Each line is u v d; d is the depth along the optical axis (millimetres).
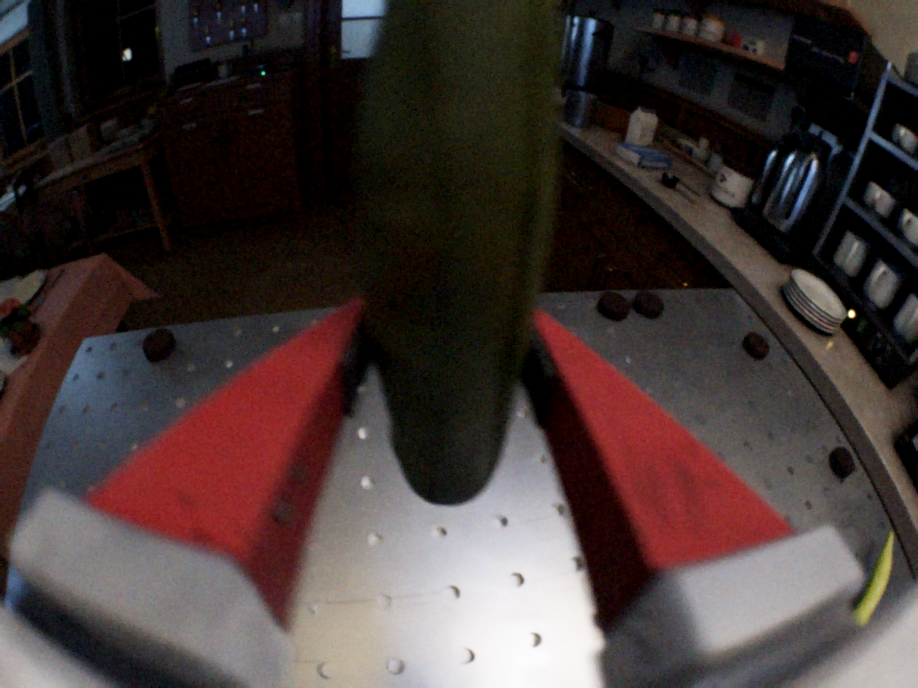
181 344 389
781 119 905
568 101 1237
